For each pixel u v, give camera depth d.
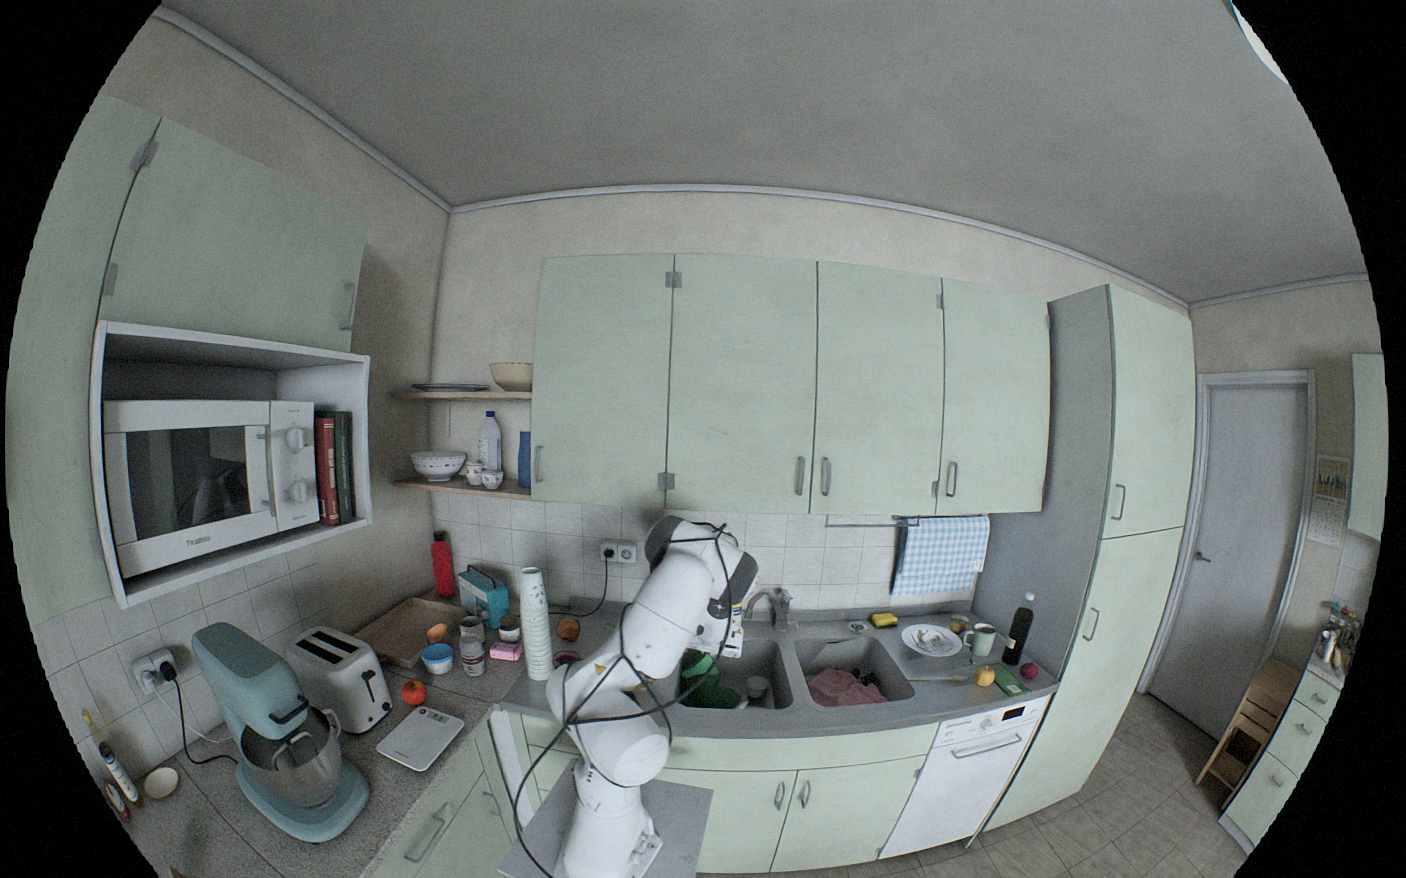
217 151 0.235
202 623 0.411
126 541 0.163
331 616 0.860
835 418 1.038
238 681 0.287
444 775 0.572
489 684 0.899
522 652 1.082
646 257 1.032
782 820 0.855
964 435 1.024
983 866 0.731
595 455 1.071
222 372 0.521
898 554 1.367
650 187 1.315
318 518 0.587
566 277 1.044
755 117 0.920
